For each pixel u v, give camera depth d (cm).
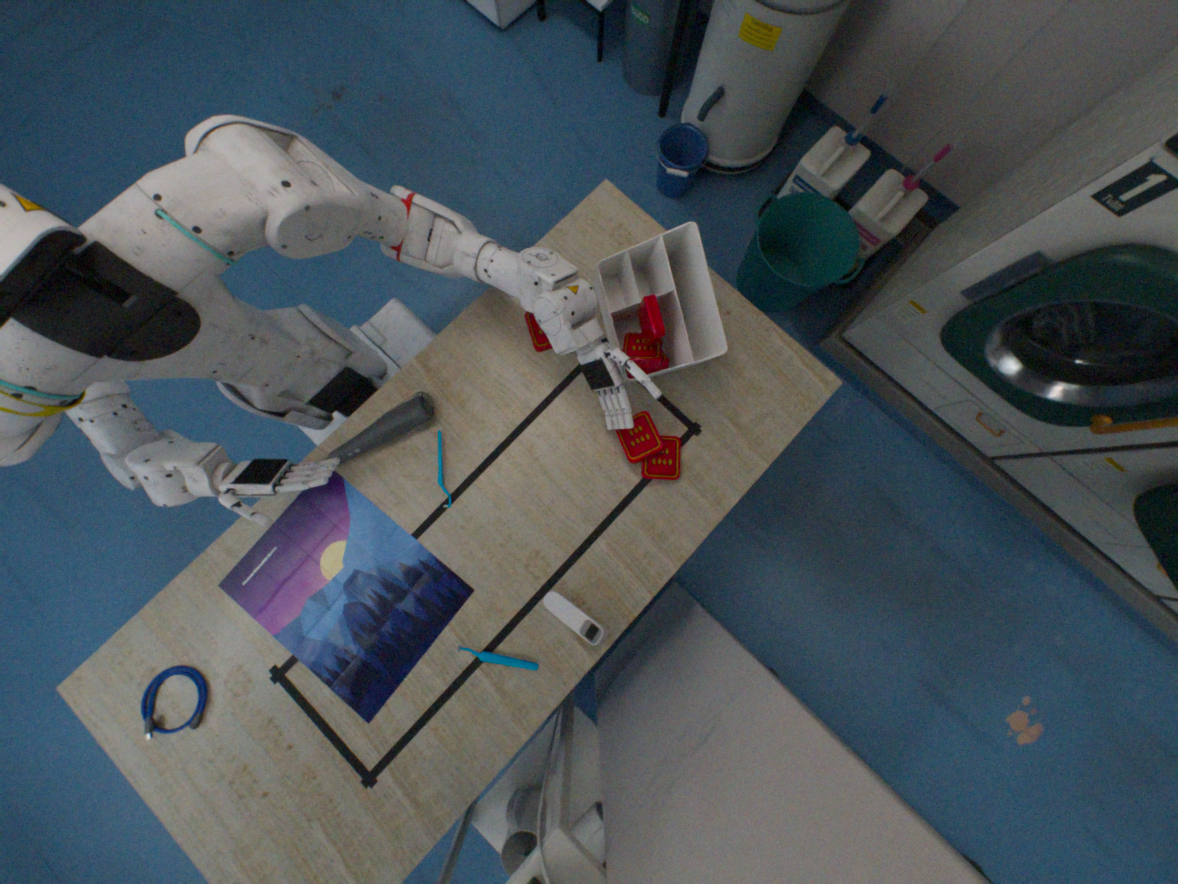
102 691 75.5
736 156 166.1
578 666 77.3
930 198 175.3
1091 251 81.7
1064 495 132.1
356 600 78.5
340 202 52.5
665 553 80.8
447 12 190.0
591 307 70.6
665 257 72.2
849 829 43.4
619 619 78.7
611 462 83.5
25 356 40.4
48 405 44.0
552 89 184.1
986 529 155.4
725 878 50.2
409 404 78.5
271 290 167.0
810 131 182.4
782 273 170.8
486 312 88.3
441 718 75.5
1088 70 121.3
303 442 157.2
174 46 185.0
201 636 77.2
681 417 85.1
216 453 68.8
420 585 79.1
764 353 87.7
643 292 85.4
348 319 165.4
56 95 180.2
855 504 156.3
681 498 82.5
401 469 82.7
